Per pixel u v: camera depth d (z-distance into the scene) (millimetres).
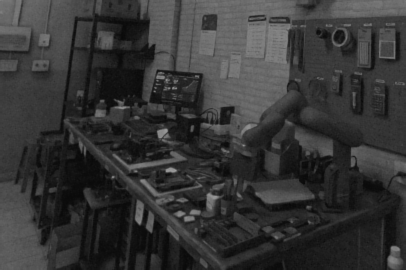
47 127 4031
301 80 2049
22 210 3142
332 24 1928
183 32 3326
